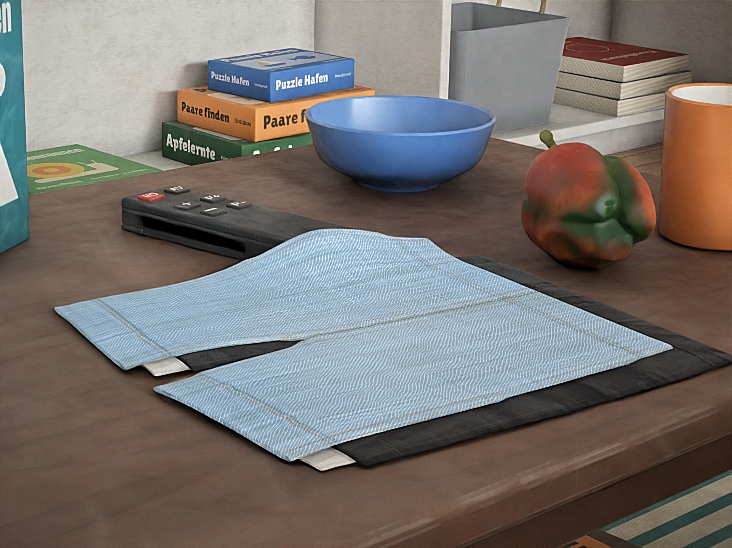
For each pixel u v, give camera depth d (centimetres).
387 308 94.4
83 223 112.4
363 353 87.0
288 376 83.4
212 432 78.4
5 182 104.6
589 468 77.4
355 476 74.0
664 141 110.7
